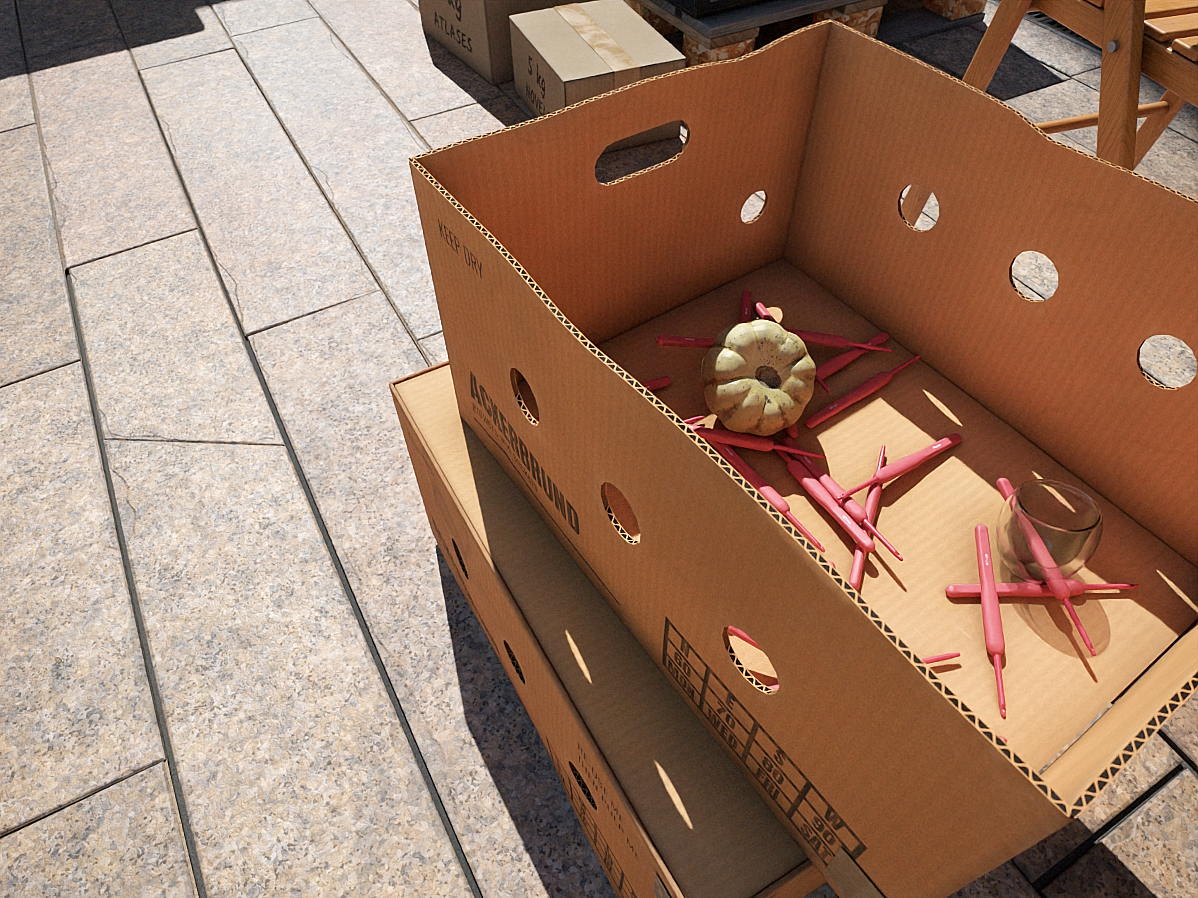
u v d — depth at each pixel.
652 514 0.431
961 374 0.710
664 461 0.395
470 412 0.674
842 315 0.778
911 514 0.627
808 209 0.776
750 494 0.350
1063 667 0.544
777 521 0.342
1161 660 0.536
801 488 0.644
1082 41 1.781
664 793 0.504
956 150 0.615
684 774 0.512
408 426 0.719
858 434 0.680
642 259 0.720
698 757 0.519
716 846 0.484
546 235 0.631
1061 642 0.556
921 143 0.637
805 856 0.480
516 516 0.641
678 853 0.482
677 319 0.775
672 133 1.490
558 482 0.545
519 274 0.446
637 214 0.679
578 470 0.499
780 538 0.342
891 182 0.680
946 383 0.719
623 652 0.566
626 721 0.534
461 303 0.560
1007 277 0.631
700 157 0.673
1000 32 0.938
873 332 0.763
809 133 0.731
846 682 0.340
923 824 0.341
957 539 0.612
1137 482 0.608
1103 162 0.525
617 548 0.502
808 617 0.343
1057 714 0.523
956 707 0.284
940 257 0.675
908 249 0.698
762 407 0.627
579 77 1.343
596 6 1.533
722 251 0.773
